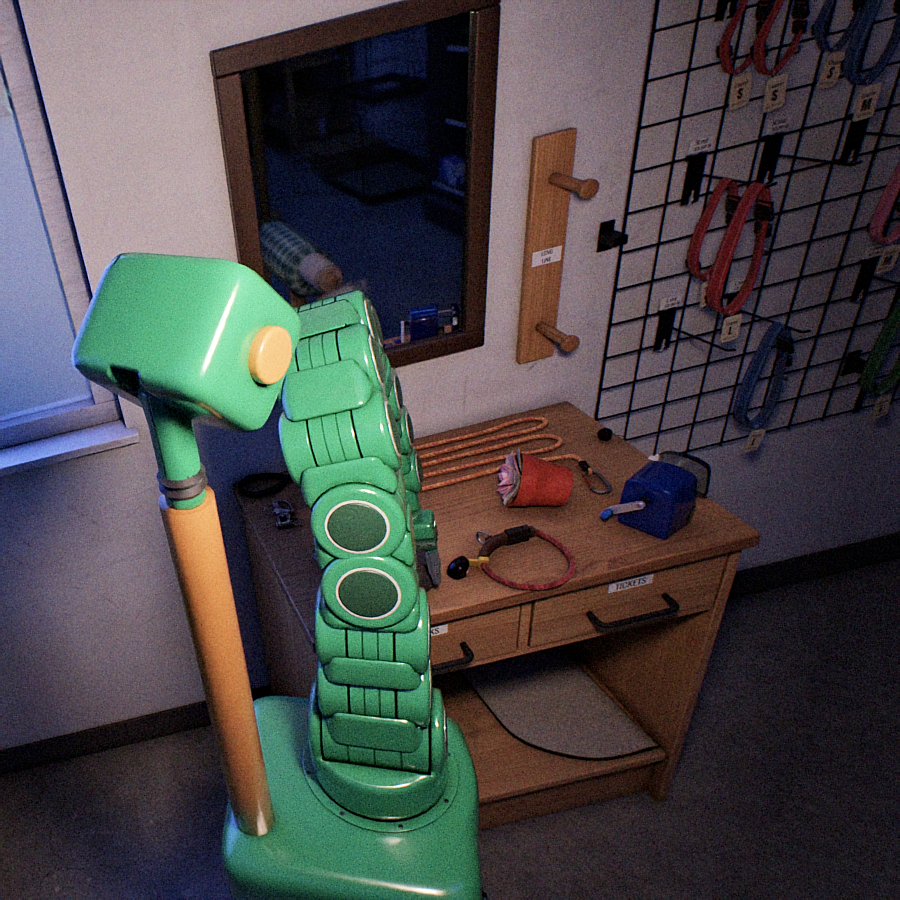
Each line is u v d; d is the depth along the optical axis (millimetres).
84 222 1331
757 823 1588
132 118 1250
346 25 1191
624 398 1665
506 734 1696
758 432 1531
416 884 888
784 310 1591
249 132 1271
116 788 1988
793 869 1506
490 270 1467
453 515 1423
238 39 1206
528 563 1285
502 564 1296
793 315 1600
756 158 1407
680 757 1735
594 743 1625
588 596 1284
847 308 1606
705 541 1241
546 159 1346
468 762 995
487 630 1301
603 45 1272
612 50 1278
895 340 1664
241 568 1803
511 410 1648
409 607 810
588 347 1585
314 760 970
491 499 1436
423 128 1299
